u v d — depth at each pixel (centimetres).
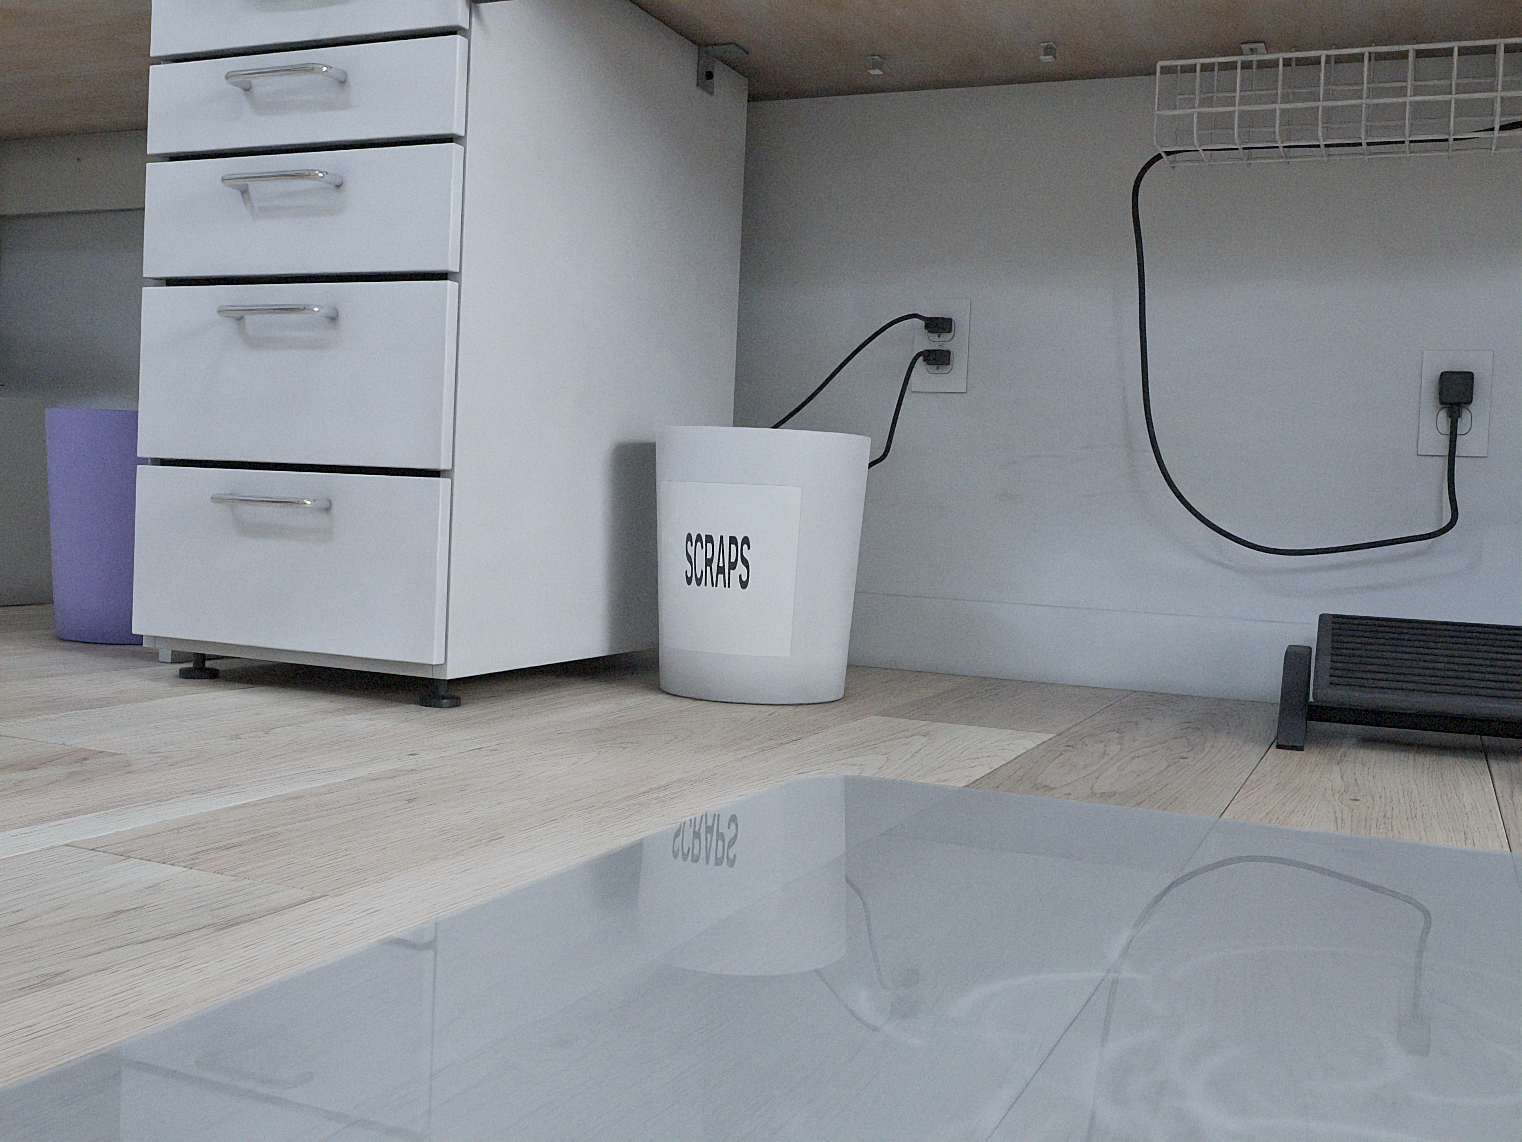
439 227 132.6
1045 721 147.9
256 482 141.3
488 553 140.1
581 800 100.0
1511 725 141.2
